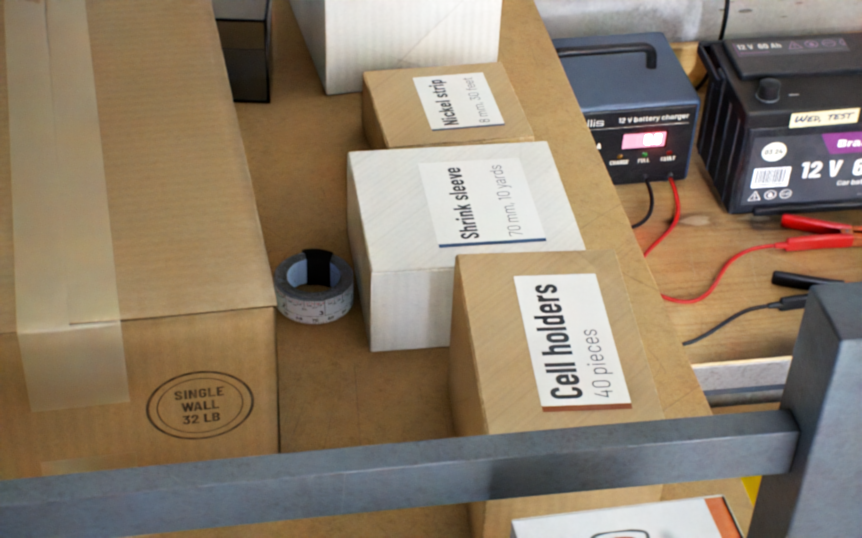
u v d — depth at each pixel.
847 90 2.158
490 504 0.858
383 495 0.746
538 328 0.899
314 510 0.746
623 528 0.687
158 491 0.721
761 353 2.017
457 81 1.193
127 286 0.855
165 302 0.846
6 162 0.934
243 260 0.875
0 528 0.720
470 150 1.094
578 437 0.754
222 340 0.857
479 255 0.947
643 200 2.250
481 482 0.751
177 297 0.850
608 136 2.190
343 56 1.240
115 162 0.939
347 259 1.110
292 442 0.976
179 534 0.919
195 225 0.897
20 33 1.037
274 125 1.228
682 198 2.257
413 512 0.937
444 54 1.261
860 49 2.215
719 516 0.694
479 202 1.050
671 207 2.240
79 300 0.844
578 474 0.758
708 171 2.298
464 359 0.921
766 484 0.816
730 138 2.195
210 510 0.734
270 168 1.186
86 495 0.717
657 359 1.044
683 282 2.118
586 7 2.371
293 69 1.288
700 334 2.041
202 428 0.898
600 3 2.371
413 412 0.999
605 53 2.203
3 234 0.884
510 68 1.300
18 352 0.835
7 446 0.879
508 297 0.919
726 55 2.215
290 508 0.742
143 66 1.016
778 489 0.800
